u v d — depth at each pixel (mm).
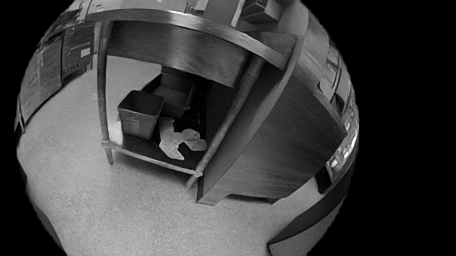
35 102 740
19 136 468
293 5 184
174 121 976
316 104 348
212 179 705
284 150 509
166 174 932
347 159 675
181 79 1292
